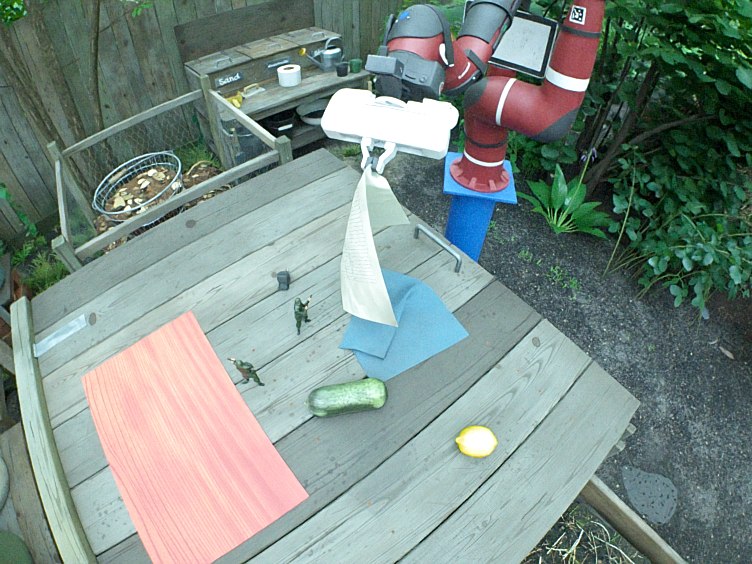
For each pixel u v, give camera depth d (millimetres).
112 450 586
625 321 1922
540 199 2357
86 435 600
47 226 2293
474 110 976
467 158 1169
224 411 654
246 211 1004
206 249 914
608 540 740
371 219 716
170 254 910
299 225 969
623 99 1766
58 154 1353
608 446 610
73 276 854
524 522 537
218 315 791
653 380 1684
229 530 522
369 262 602
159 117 2477
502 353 741
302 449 619
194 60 2255
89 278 850
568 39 696
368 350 727
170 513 528
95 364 700
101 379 676
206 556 490
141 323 772
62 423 612
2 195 1763
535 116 861
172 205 1123
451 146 2985
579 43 685
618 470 1411
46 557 749
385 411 667
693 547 1123
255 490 567
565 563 699
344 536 529
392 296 825
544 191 2389
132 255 901
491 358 735
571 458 602
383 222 737
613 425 636
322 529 535
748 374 1656
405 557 510
